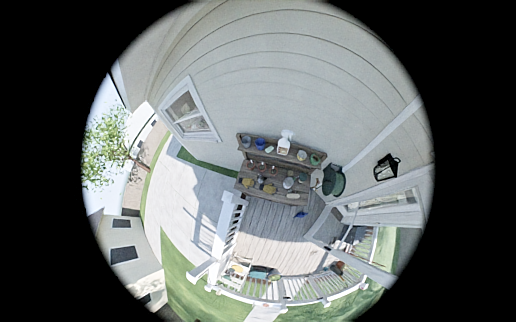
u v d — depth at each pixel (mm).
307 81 260
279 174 1153
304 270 846
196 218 1703
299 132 674
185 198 1938
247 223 1659
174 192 2030
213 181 2092
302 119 548
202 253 1224
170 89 284
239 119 737
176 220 1614
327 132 529
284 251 1280
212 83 375
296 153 799
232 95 495
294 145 772
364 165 431
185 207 1823
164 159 2831
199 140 1206
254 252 1337
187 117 785
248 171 1204
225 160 1748
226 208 956
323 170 995
